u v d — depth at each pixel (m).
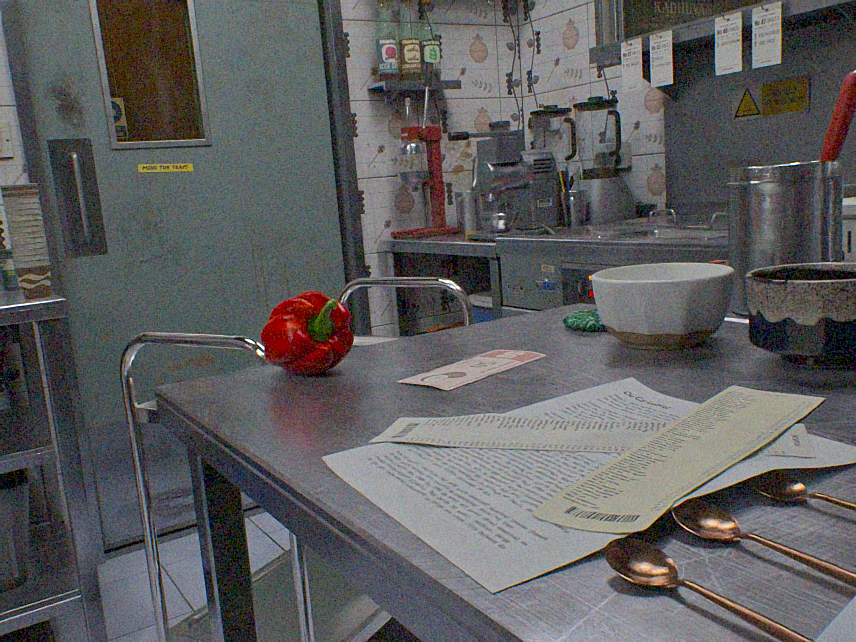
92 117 2.447
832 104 2.134
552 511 0.440
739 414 0.583
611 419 0.596
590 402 0.636
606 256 1.929
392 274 2.914
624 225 2.305
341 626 1.664
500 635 0.337
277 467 0.556
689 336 0.791
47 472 2.355
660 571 0.369
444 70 3.021
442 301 3.122
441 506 0.463
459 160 3.097
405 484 0.501
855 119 2.090
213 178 2.658
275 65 2.731
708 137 2.471
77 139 2.431
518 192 2.496
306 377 0.815
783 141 2.265
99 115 2.457
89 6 2.414
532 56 3.137
